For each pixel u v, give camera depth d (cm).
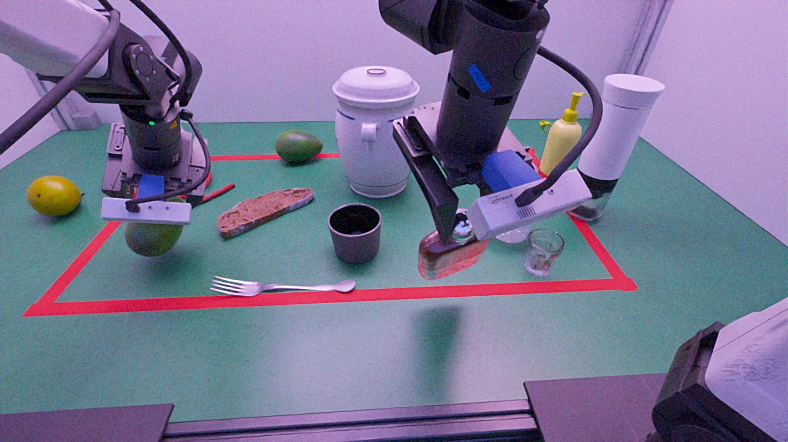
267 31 85.5
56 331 46.7
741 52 69.3
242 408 39.7
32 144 84.5
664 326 49.1
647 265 58.3
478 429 35.6
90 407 39.4
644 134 94.6
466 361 44.5
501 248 60.7
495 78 24.9
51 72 32.1
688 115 81.3
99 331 46.8
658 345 46.8
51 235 61.1
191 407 39.6
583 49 93.2
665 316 50.4
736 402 21.7
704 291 54.2
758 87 66.4
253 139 90.5
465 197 72.3
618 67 96.7
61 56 29.4
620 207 70.7
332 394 41.0
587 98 101.4
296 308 50.3
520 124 100.9
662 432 26.3
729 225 66.9
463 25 24.0
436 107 33.7
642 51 90.7
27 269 55.0
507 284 54.5
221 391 41.1
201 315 49.1
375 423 36.3
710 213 69.7
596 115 24.5
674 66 84.6
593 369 44.0
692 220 67.8
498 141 31.0
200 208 67.8
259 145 88.1
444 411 36.8
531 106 101.6
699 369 23.7
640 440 32.8
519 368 44.0
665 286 54.8
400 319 49.2
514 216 25.3
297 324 48.2
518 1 22.8
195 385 41.5
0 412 38.8
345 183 75.5
